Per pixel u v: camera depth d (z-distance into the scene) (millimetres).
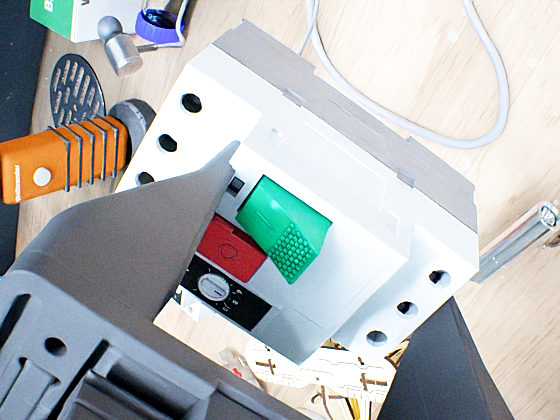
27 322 83
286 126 155
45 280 77
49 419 91
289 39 389
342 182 152
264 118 152
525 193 314
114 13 460
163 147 175
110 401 78
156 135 162
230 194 146
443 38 320
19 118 643
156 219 105
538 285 322
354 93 363
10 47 568
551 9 275
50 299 78
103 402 77
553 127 293
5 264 792
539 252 317
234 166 142
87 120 481
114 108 505
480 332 355
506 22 293
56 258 82
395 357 361
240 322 163
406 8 329
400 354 364
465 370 145
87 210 94
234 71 160
